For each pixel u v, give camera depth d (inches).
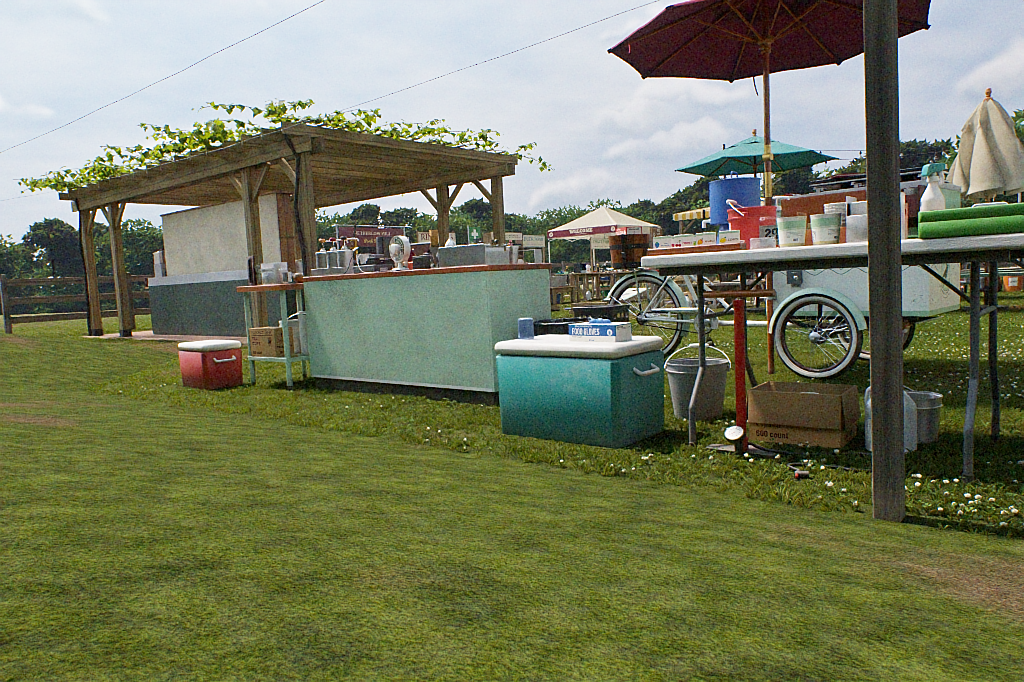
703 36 186.17
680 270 105.20
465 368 157.28
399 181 503.20
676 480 92.79
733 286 454.93
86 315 579.42
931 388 146.31
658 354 118.81
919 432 104.68
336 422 142.29
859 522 74.65
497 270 152.27
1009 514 74.78
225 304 438.53
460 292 155.89
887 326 73.04
